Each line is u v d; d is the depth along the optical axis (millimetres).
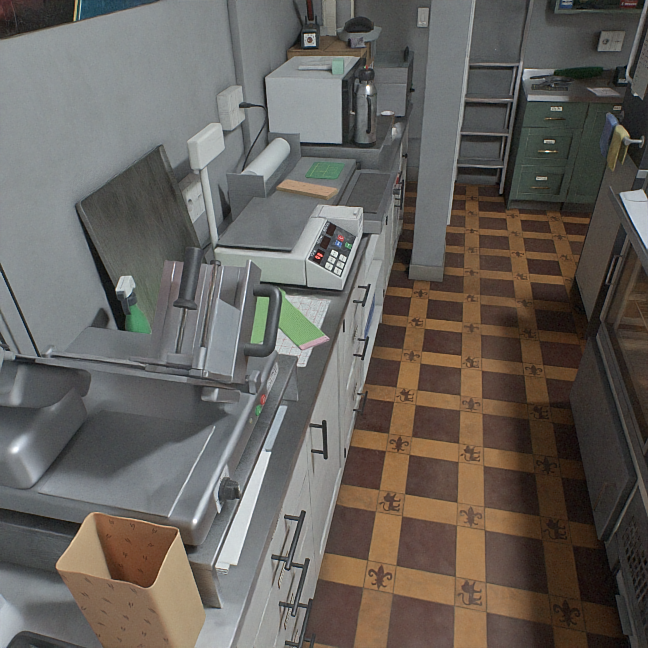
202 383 749
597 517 1897
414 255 3311
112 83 1322
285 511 1193
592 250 2899
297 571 1397
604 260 2673
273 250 1632
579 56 3924
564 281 3328
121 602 708
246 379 979
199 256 865
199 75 1764
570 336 2885
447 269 3484
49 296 1183
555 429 2359
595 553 1891
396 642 1674
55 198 1170
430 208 3114
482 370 2685
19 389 778
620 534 1759
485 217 4087
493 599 1772
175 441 893
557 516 2013
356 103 2201
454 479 2161
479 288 3291
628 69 2533
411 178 4704
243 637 971
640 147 2313
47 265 1167
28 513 886
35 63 1075
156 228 1526
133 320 1281
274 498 1049
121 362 1027
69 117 1186
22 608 890
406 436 2351
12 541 902
